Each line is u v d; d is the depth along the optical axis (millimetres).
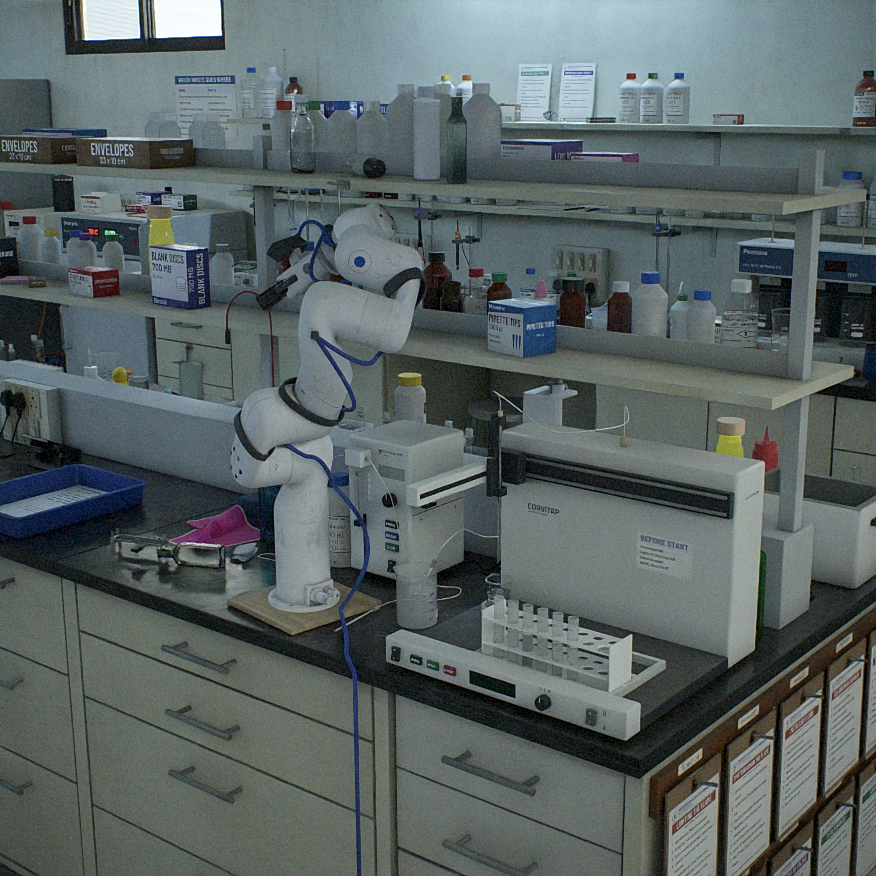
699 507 2081
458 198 5443
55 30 7028
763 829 2195
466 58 5457
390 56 5695
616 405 4525
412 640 2127
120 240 6013
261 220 2936
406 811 2221
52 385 3460
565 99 5183
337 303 2131
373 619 2350
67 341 6368
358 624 2328
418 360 5287
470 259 5131
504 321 2451
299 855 2400
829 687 2341
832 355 4210
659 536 2151
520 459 2251
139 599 2496
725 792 2069
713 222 4702
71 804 2834
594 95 5125
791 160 4692
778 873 2284
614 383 2284
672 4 4855
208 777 2521
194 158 3046
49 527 2818
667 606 2167
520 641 2142
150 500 3036
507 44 5322
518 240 5472
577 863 2014
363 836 2284
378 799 2243
